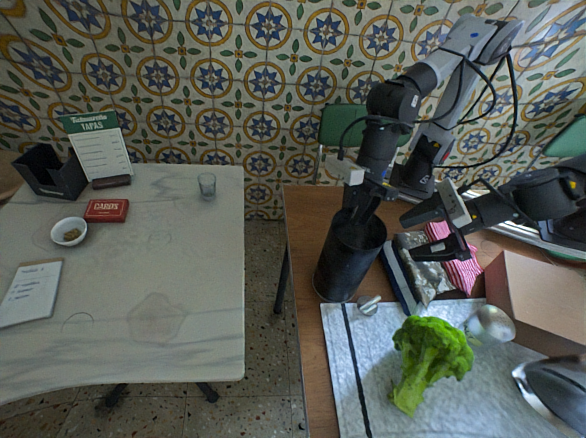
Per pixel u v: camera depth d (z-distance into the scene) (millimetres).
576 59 1213
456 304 697
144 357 571
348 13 1022
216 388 1204
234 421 1134
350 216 611
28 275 644
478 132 1411
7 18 1025
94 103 1214
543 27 1116
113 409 1119
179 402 1156
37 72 1121
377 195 544
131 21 1006
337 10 1014
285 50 1109
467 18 575
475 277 739
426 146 809
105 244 723
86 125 718
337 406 540
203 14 1003
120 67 1115
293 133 1374
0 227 725
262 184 1594
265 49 1103
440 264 732
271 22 1035
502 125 1386
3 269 658
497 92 1263
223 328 623
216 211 824
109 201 784
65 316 603
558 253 1248
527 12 1076
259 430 1122
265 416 1156
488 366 610
